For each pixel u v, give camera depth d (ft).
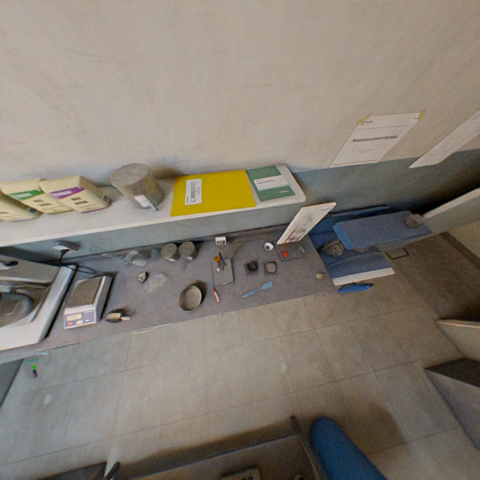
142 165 1.423
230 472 3.128
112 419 3.954
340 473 2.699
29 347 2.596
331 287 3.046
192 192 1.688
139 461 3.567
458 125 1.946
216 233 3.559
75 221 1.500
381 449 3.584
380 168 2.455
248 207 1.547
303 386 4.220
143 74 1.056
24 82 0.994
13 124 1.172
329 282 3.104
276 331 4.969
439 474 3.373
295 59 1.123
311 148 1.865
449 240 6.684
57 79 1.007
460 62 1.325
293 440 3.344
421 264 6.157
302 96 1.346
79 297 2.788
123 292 3.086
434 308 5.242
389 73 1.306
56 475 3.450
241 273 3.256
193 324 5.138
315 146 1.849
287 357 4.586
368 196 3.240
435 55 1.249
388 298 5.459
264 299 2.947
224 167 1.892
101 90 1.090
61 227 1.460
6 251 2.703
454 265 6.100
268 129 1.559
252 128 1.521
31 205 1.411
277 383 4.267
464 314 5.119
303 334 4.905
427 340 4.741
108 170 1.654
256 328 5.030
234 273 3.260
